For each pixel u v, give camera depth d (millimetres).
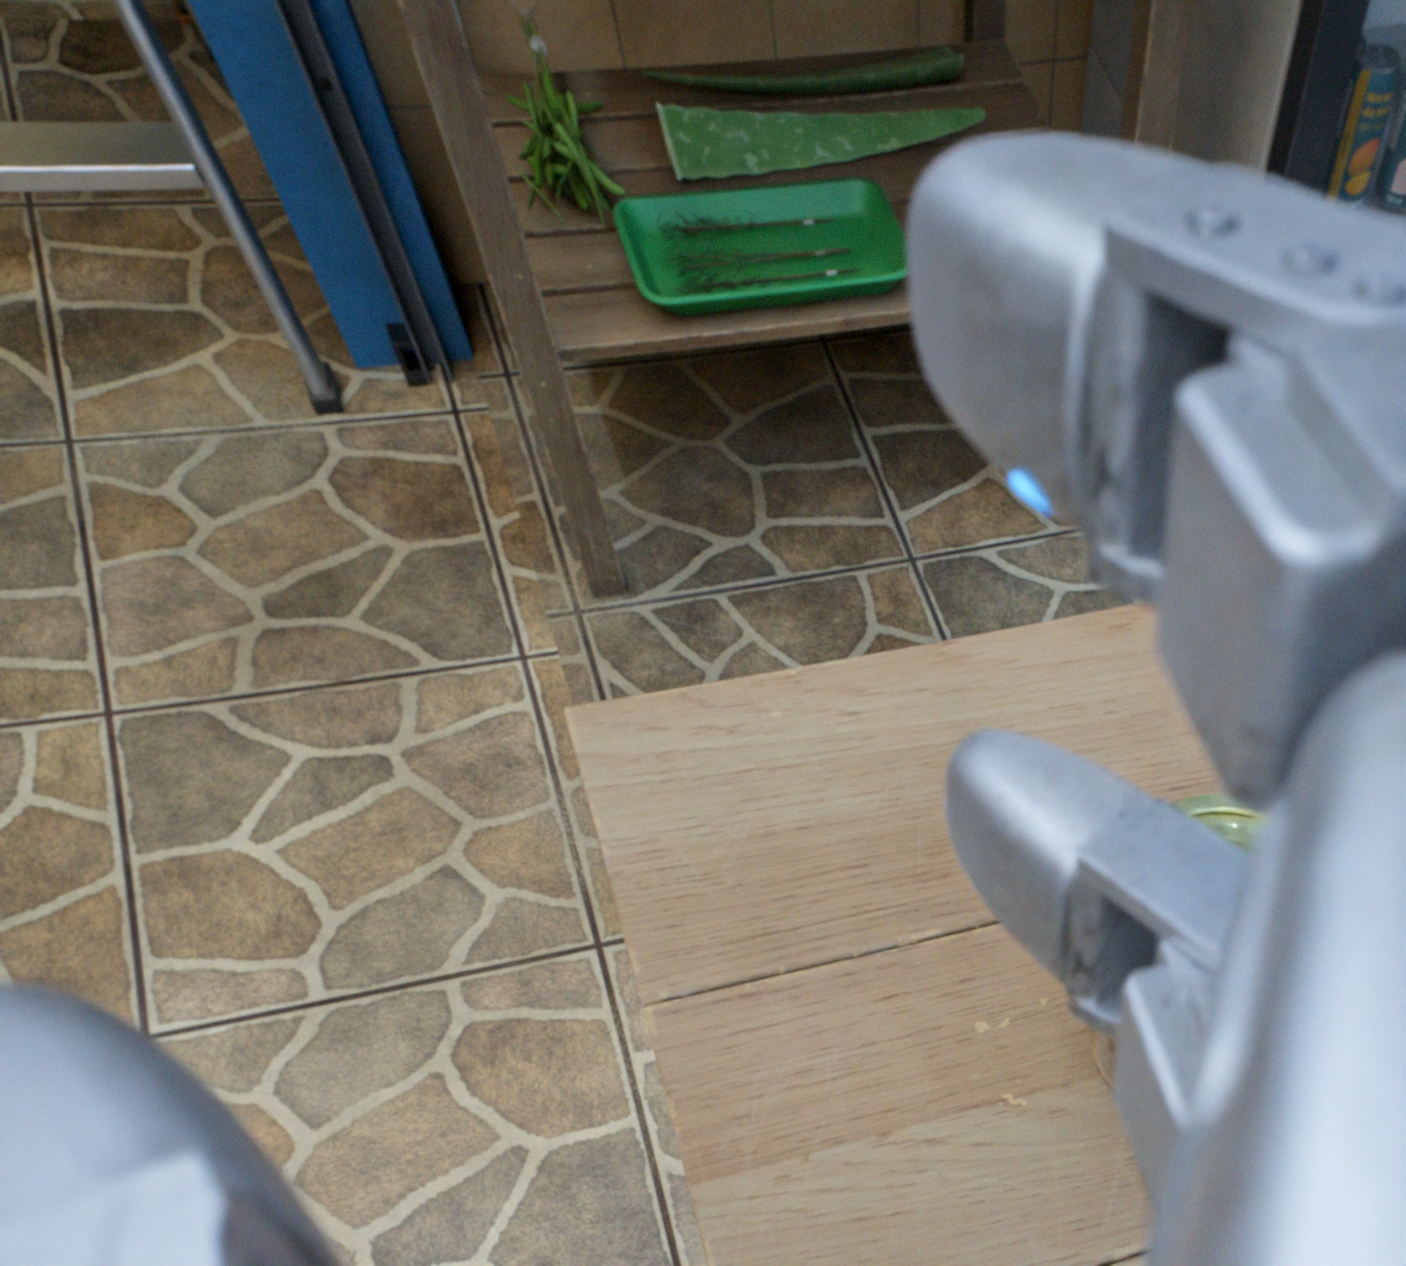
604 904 1471
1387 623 80
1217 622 87
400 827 1491
